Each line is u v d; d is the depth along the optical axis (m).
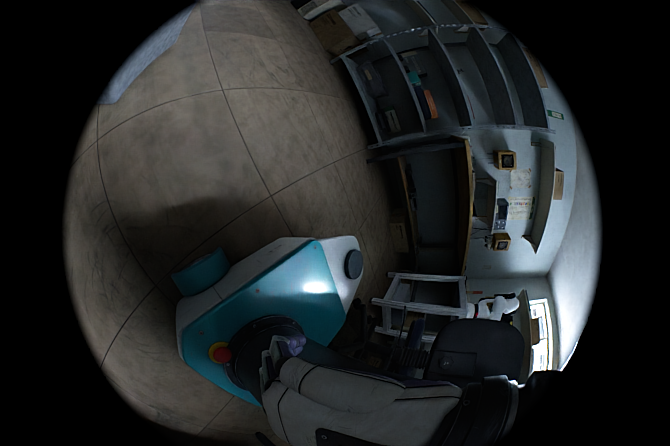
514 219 1.032
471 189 0.813
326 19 0.497
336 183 0.820
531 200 0.784
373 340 1.259
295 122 0.585
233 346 0.184
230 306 0.200
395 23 0.485
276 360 0.068
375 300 1.100
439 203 1.540
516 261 1.191
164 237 0.245
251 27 0.257
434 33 0.300
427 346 0.949
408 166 1.289
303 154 0.629
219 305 0.189
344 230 0.869
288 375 0.055
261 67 0.399
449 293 1.763
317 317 0.358
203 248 0.332
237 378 0.162
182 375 0.187
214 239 0.359
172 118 0.211
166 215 0.250
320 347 0.204
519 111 0.434
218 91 0.299
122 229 0.145
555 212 0.546
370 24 0.471
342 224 0.854
